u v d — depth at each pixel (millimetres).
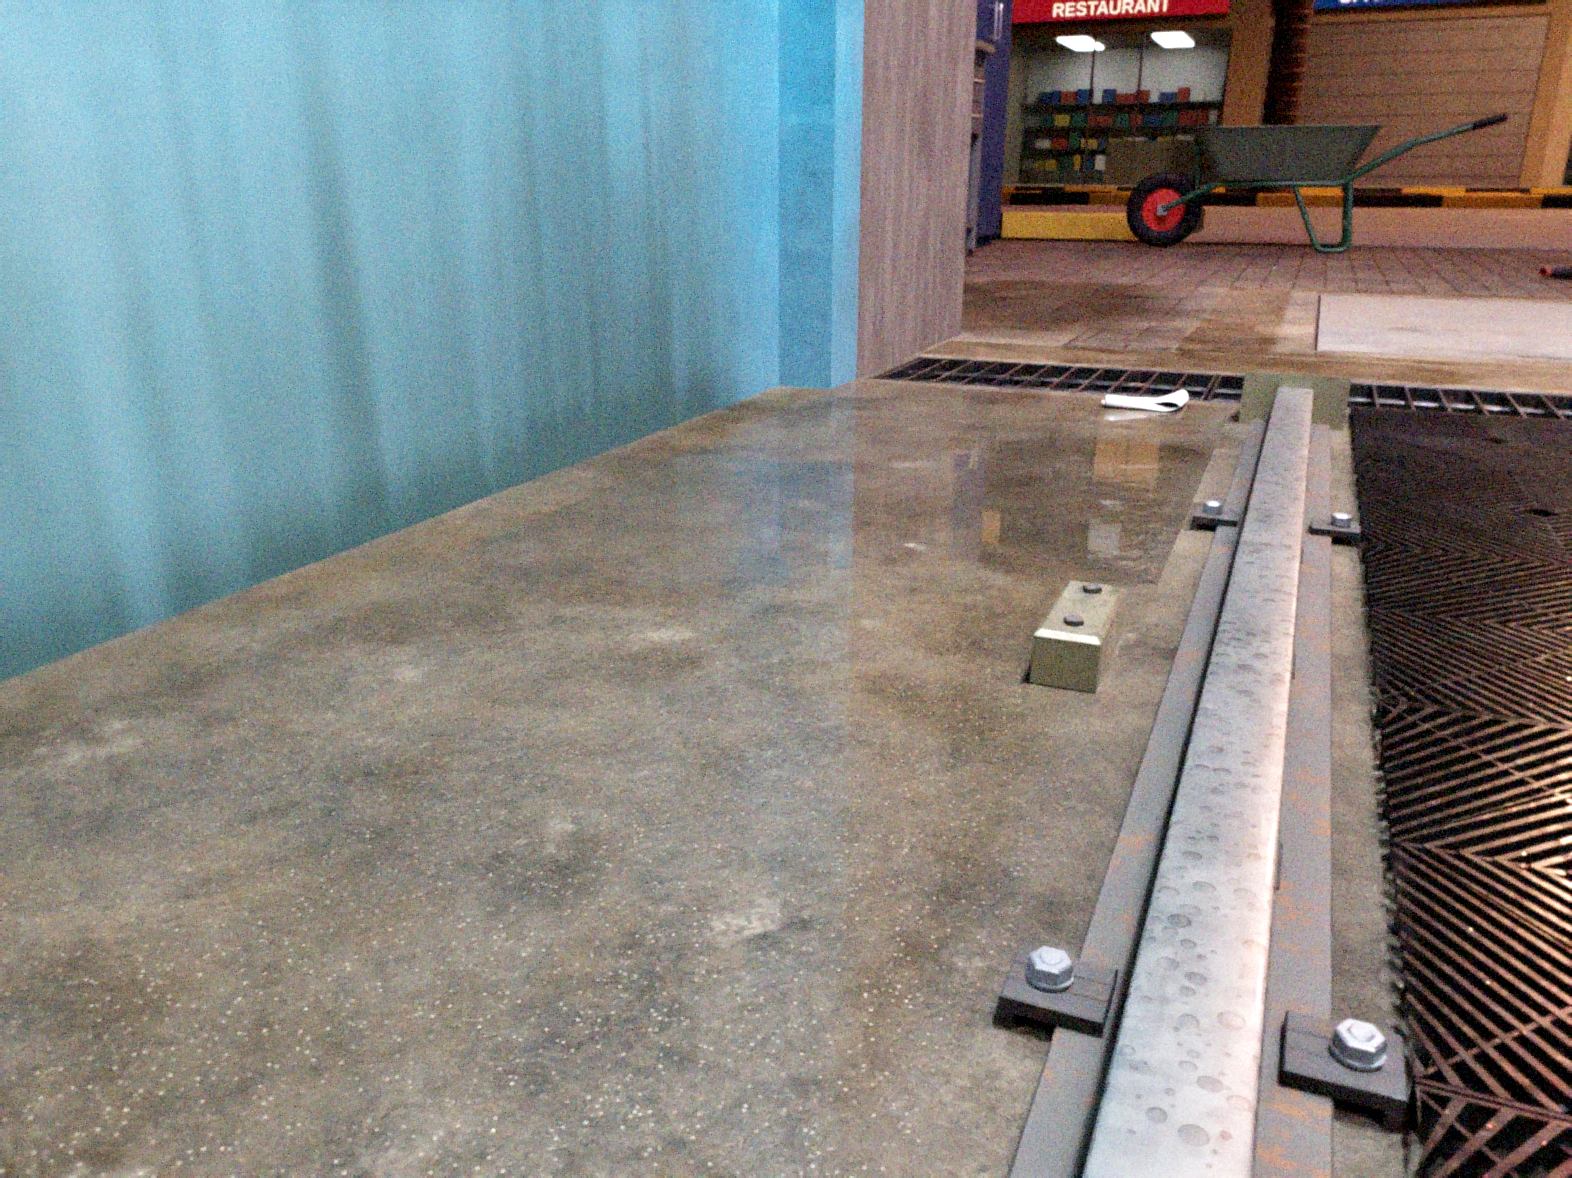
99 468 942
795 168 2015
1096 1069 494
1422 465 1482
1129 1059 427
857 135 2067
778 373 2142
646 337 1696
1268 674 757
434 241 1263
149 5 929
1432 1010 518
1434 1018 517
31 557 900
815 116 1975
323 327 1137
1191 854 556
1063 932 596
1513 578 1071
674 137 1693
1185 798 606
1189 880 535
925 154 2426
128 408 959
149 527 991
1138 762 769
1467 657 895
